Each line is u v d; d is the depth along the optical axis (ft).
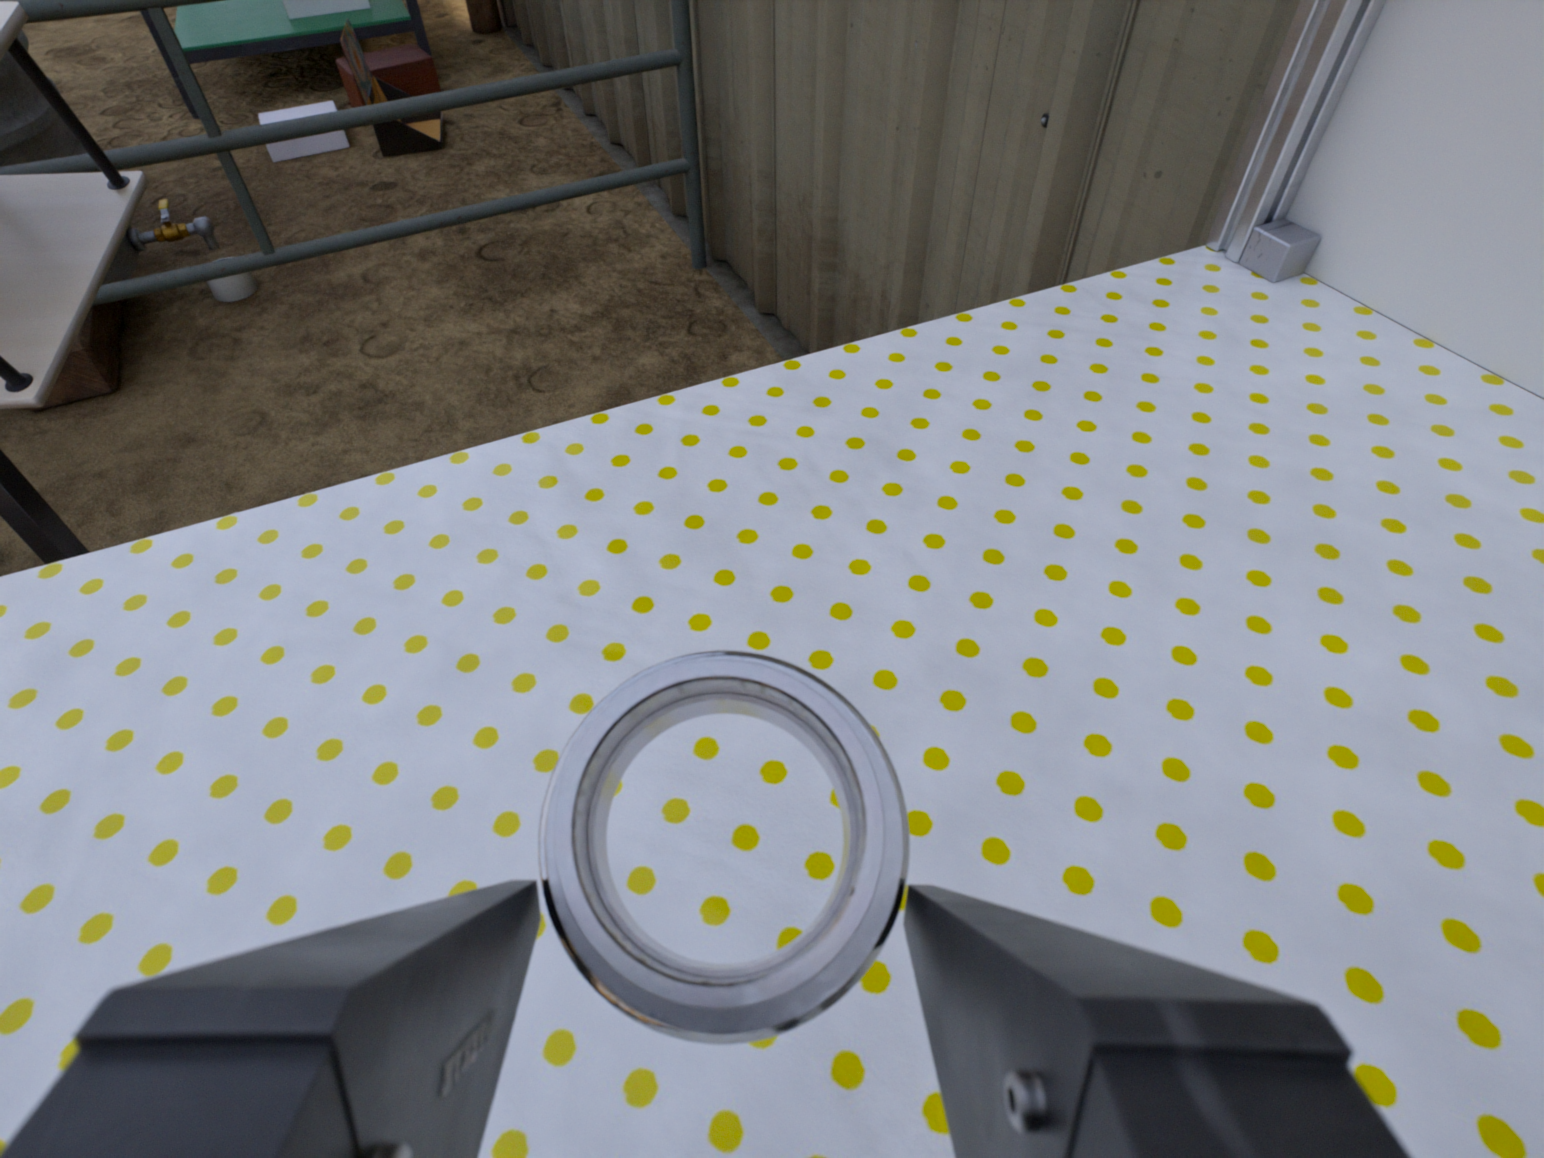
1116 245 3.508
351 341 7.215
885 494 1.982
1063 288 2.564
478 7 12.697
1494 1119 1.134
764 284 6.988
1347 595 1.723
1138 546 1.837
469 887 1.389
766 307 7.135
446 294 7.682
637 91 8.526
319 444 6.275
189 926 1.367
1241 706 1.558
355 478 5.995
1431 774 1.455
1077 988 0.307
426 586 1.846
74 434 6.480
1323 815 1.412
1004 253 4.183
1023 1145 0.348
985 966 0.401
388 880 1.403
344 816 1.484
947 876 1.368
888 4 4.422
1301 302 2.456
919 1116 1.149
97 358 6.625
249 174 9.694
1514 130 2.016
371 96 9.817
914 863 1.385
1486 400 2.120
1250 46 2.750
